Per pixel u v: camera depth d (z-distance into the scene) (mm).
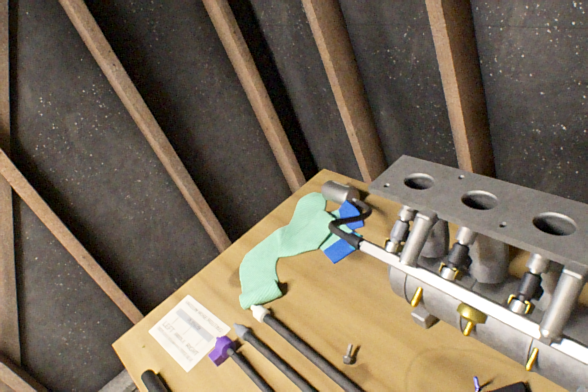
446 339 723
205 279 1049
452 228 893
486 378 653
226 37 1588
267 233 1094
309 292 902
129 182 1583
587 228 502
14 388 1451
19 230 1418
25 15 1267
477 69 1076
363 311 821
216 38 1623
